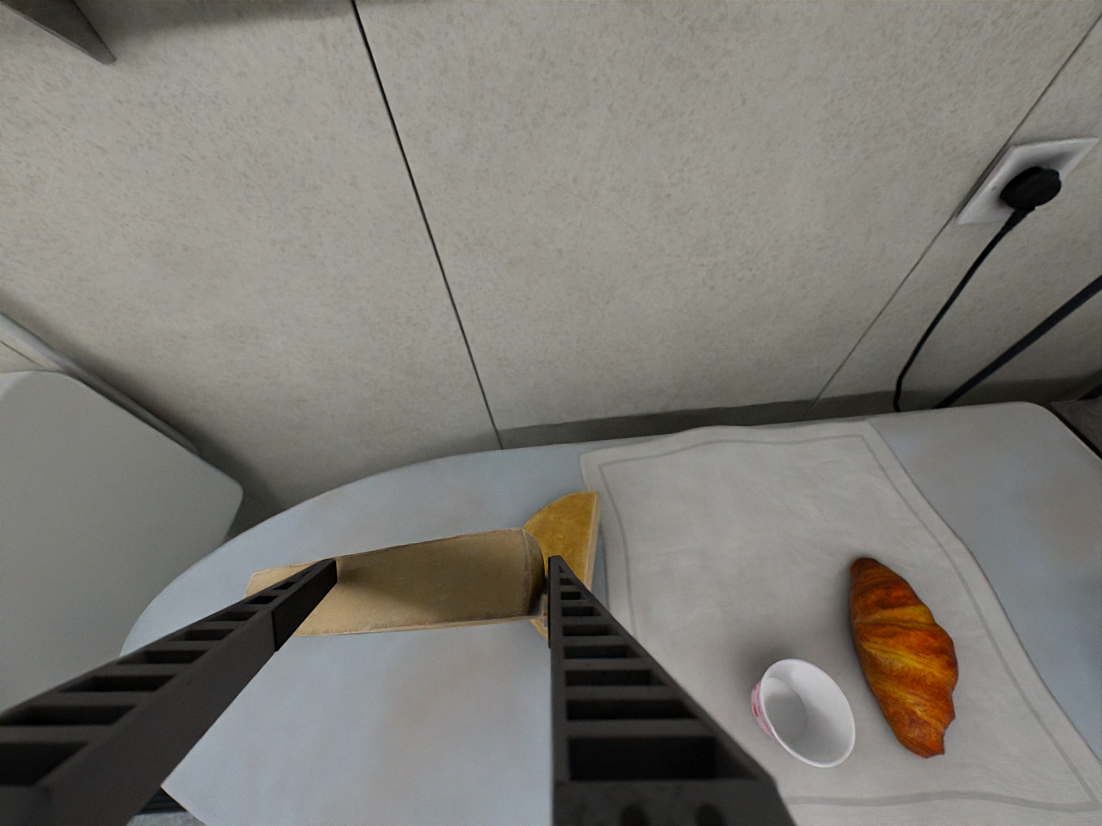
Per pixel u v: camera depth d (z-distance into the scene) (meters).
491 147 0.377
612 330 0.570
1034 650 0.363
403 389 0.645
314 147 0.368
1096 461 0.464
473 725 0.364
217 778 0.357
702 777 0.077
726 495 0.476
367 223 0.427
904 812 0.309
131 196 0.392
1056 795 0.308
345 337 0.551
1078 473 0.458
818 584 0.410
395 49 0.318
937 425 0.510
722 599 0.409
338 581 0.160
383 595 0.149
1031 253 0.508
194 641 0.108
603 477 0.504
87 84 0.324
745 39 0.325
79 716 0.087
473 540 0.145
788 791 0.321
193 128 0.351
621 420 0.753
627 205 0.428
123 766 0.080
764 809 0.063
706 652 0.383
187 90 0.330
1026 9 0.321
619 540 0.454
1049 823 0.299
